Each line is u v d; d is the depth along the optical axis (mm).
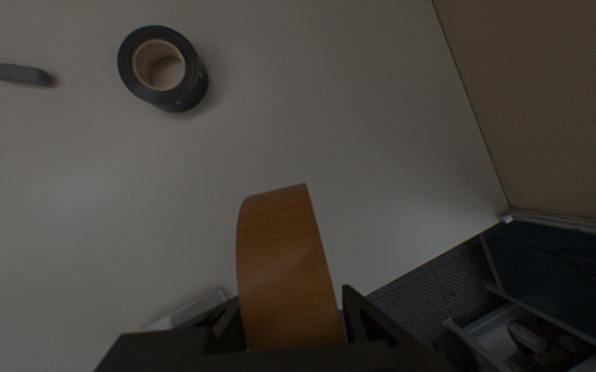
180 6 419
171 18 419
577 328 990
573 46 320
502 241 1165
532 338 1214
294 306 94
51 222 413
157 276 442
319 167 469
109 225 426
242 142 447
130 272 435
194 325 88
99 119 413
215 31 429
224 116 440
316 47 454
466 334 1290
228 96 439
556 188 421
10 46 390
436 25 483
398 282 1370
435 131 496
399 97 482
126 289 436
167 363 64
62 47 400
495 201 525
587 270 852
